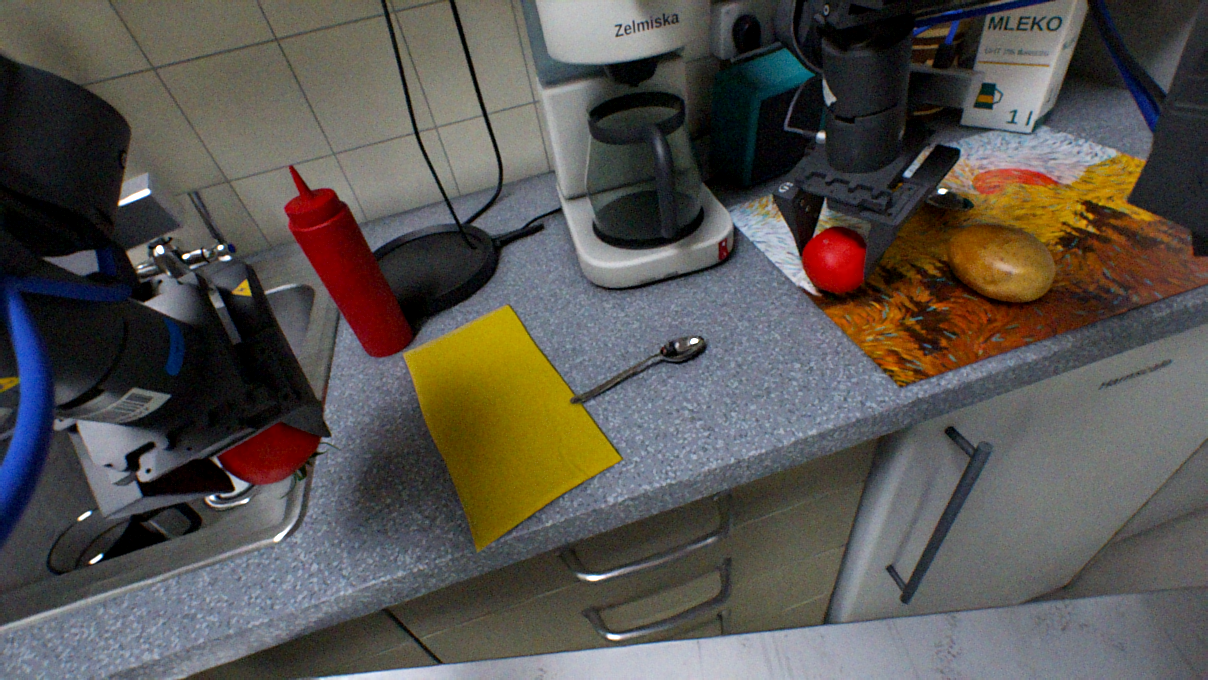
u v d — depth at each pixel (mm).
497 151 778
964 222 586
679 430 443
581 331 557
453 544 398
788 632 375
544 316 586
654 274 582
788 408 441
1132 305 460
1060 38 630
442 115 775
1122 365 545
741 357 493
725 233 581
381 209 835
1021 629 354
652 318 554
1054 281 497
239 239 806
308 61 693
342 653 509
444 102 765
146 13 623
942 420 515
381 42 701
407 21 695
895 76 366
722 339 515
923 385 437
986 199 611
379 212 837
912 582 667
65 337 194
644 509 421
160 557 429
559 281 632
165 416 263
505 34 734
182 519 673
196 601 398
